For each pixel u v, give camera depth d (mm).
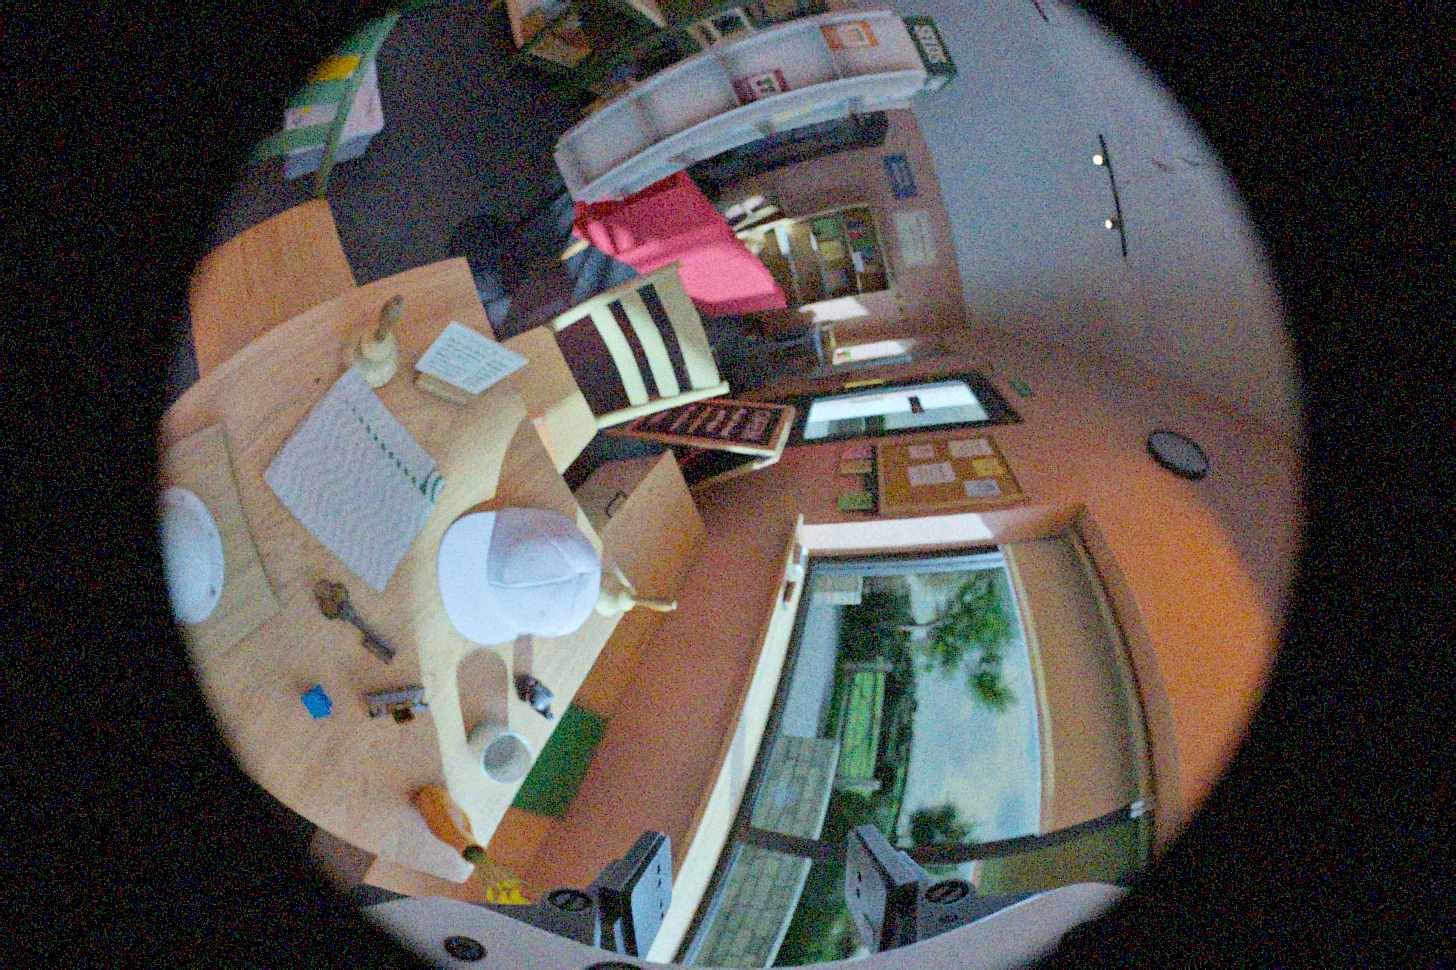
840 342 3957
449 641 320
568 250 1261
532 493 490
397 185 547
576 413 934
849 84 424
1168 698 245
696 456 2045
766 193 2885
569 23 670
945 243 2872
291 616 130
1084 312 1793
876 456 1669
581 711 728
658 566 1218
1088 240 1399
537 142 1087
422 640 285
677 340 2310
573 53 824
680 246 1358
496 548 391
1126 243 1038
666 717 859
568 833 533
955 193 2419
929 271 3123
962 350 2660
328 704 134
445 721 274
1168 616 399
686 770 698
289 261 174
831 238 3284
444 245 809
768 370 3251
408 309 292
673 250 1392
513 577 374
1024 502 1072
